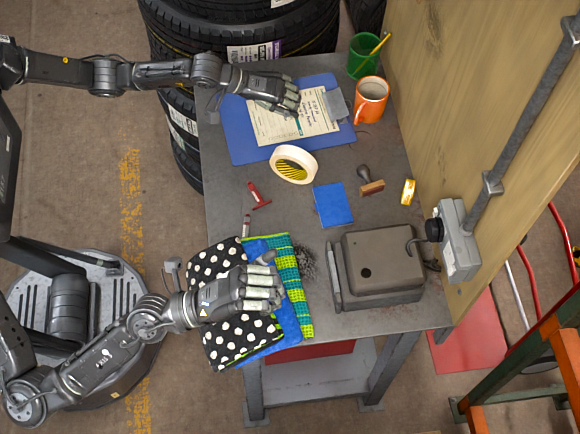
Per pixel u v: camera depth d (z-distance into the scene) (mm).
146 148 2787
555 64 842
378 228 1422
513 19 993
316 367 2143
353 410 2267
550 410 2258
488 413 2256
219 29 1792
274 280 1021
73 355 1117
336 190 1596
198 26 1799
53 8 3175
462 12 1188
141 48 3049
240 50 1828
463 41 1200
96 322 2151
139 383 2321
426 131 1478
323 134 1688
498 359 2335
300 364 2148
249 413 2139
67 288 2096
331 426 2243
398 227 1415
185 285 2493
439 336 1605
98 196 2680
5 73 1426
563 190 2664
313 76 1777
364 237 1409
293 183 1624
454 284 1409
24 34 3099
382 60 1789
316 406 2275
